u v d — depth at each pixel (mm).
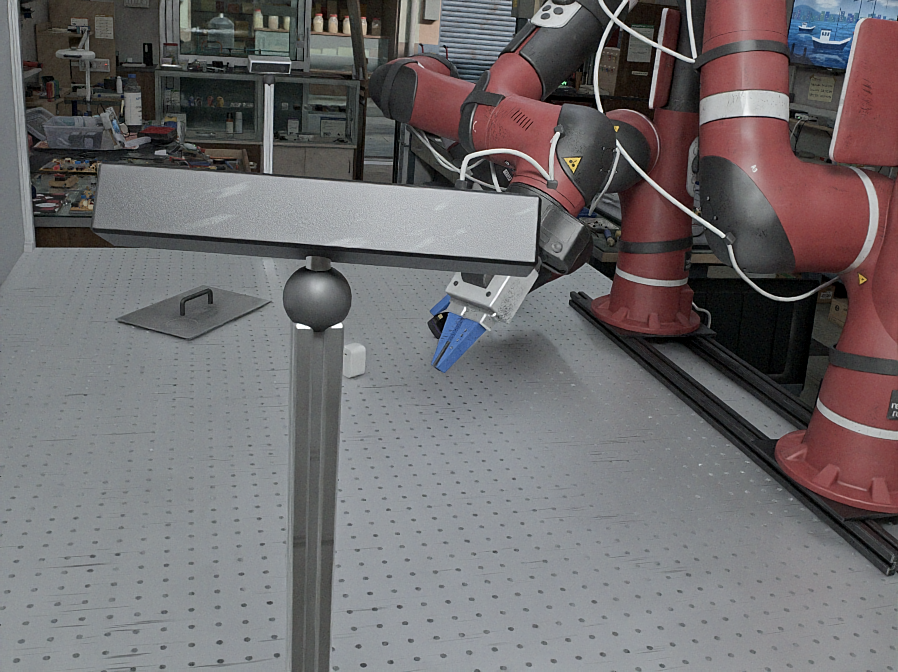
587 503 1072
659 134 1530
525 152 971
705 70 1043
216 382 1316
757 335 3128
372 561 924
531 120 976
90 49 5950
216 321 1537
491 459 1159
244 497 1021
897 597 931
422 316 1676
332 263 1965
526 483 1107
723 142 1018
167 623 804
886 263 1017
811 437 1113
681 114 1504
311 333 345
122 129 4032
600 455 1195
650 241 1567
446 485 1086
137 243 340
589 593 901
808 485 1072
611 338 1629
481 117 1015
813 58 5290
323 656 403
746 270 1051
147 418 1187
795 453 1122
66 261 1823
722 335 3089
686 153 1528
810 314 3140
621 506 1072
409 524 997
